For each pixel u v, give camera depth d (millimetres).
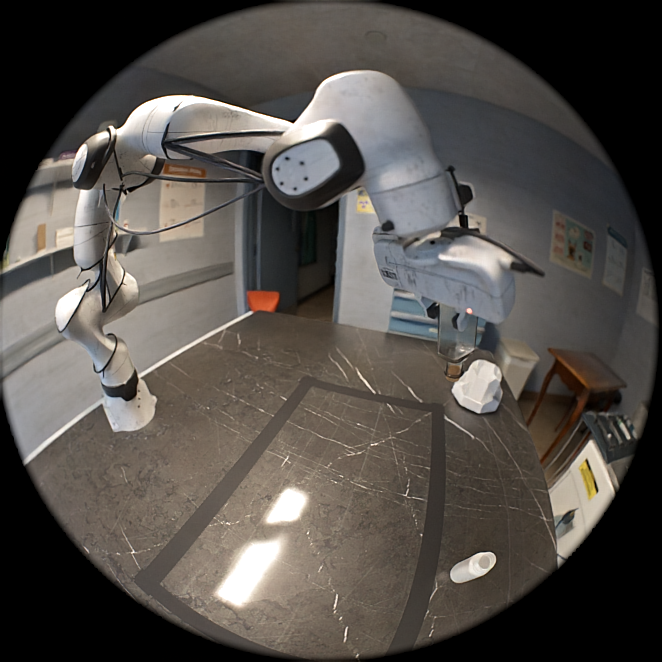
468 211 1396
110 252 325
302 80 1136
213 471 401
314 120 154
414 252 249
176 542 222
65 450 263
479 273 174
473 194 208
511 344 1437
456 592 148
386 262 312
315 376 778
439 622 95
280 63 858
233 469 417
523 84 416
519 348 1375
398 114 129
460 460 446
